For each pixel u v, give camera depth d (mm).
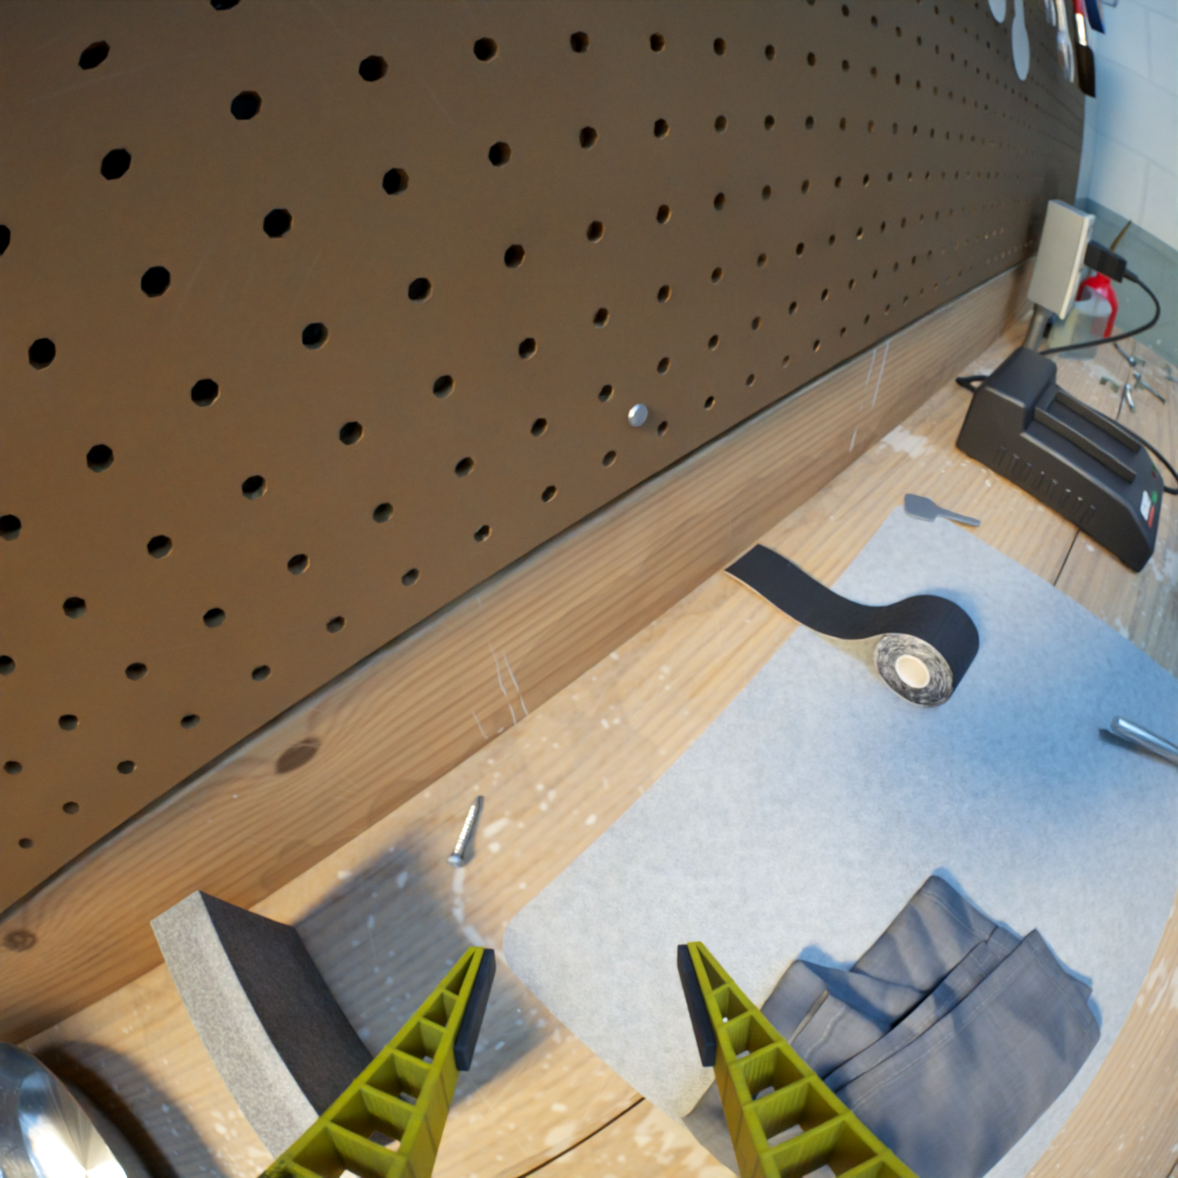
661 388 188
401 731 209
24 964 123
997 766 217
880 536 314
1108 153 557
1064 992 137
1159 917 143
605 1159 139
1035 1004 137
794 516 335
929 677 225
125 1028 158
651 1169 134
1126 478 275
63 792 114
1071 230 340
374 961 194
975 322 404
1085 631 255
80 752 114
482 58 105
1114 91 428
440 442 144
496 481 165
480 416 148
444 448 146
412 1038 71
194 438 100
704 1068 158
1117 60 356
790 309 214
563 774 244
